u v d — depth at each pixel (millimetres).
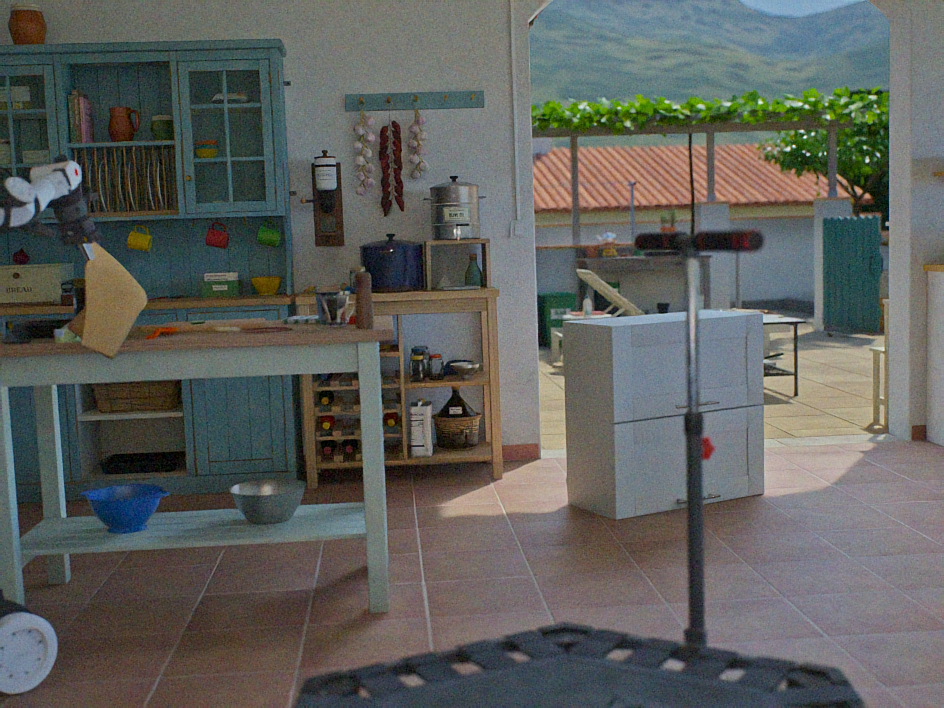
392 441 5763
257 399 5238
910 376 5926
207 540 3527
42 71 5188
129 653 3236
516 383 5778
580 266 11913
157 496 3626
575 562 3973
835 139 12110
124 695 2932
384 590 3504
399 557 4115
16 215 2955
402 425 5334
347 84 5569
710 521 4464
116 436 5640
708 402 4652
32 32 5233
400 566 4001
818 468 5367
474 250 5695
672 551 4067
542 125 11608
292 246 5628
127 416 5228
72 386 5166
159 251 5562
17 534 3446
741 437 4811
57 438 3901
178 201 5288
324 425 5366
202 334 3466
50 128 5214
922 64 5764
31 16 5227
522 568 3924
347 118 5585
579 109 11523
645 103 11610
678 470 4666
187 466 5241
